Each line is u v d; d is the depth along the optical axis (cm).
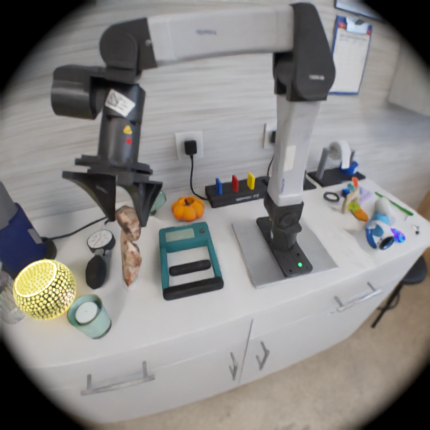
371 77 72.6
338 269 50.3
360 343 115.9
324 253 53.5
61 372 39.9
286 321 58.5
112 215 36.6
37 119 49.9
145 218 35.8
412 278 96.1
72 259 53.0
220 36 25.4
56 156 57.0
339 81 69.0
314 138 81.6
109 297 45.3
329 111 76.3
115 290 46.7
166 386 63.3
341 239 58.6
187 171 73.3
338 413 89.7
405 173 116.0
